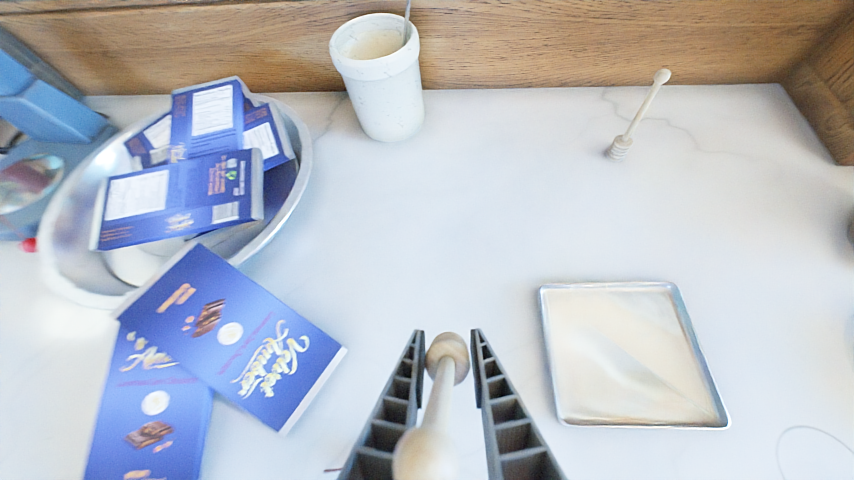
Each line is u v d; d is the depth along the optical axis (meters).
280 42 0.419
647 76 0.418
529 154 0.390
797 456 0.228
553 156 0.385
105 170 0.391
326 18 0.387
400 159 0.404
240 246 0.341
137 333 0.247
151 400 0.250
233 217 0.302
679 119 0.399
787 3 0.335
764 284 0.290
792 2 0.334
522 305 0.298
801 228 0.314
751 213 0.326
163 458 0.240
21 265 0.370
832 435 0.232
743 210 0.329
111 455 0.238
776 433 0.235
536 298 0.301
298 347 0.273
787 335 0.267
